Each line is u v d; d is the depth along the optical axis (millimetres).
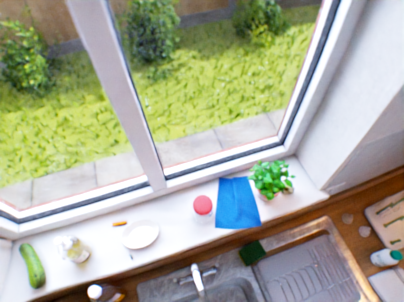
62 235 823
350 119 651
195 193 901
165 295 902
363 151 709
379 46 499
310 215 1066
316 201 876
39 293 718
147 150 653
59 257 780
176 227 833
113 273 759
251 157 926
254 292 903
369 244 981
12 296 719
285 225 1044
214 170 898
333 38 561
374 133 634
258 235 1023
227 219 843
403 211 1050
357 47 557
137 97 539
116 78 452
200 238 810
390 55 482
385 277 895
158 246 799
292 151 962
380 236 983
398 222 1023
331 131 741
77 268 761
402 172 1161
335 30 546
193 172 895
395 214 1044
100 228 837
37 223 796
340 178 857
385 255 868
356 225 1031
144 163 697
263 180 789
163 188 856
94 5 342
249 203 874
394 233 997
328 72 641
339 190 1004
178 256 922
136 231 823
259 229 1012
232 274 940
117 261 775
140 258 779
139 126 571
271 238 1011
